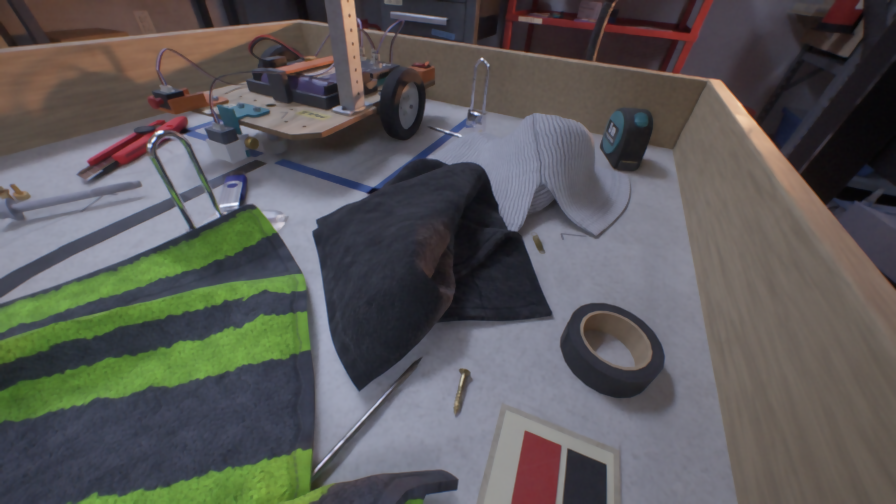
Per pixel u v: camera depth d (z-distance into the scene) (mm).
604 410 183
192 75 499
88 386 173
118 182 333
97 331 175
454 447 164
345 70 342
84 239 264
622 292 254
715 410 187
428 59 567
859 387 118
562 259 280
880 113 345
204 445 153
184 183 338
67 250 254
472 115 480
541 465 158
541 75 506
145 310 184
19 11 1152
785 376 151
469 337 215
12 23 1361
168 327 189
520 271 252
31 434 155
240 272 242
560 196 316
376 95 424
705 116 388
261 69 397
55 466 144
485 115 474
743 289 204
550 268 271
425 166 322
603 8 982
